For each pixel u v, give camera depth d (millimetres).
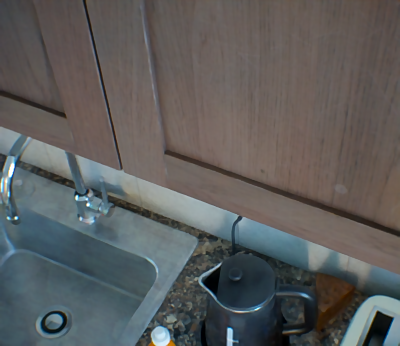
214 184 898
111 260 1678
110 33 781
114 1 743
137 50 781
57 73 879
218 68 756
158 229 1649
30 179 1749
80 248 1706
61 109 947
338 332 1474
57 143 998
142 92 830
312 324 1375
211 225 1615
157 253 1607
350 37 650
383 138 721
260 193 868
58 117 949
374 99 690
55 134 983
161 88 823
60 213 1686
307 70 702
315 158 789
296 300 1525
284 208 868
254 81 746
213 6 697
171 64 785
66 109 927
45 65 892
